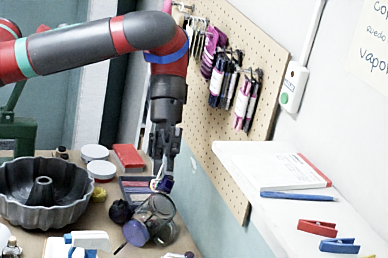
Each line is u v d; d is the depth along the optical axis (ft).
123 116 11.369
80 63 4.474
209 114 5.265
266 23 4.508
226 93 4.818
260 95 4.451
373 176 3.412
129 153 6.623
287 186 3.567
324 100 3.834
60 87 10.966
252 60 4.569
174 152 4.572
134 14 4.402
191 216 5.762
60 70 4.552
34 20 10.270
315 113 3.921
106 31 4.369
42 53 4.431
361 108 3.510
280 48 4.206
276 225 3.239
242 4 4.860
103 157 6.460
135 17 4.380
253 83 4.439
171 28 4.396
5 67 4.498
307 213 3.401
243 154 3.870
